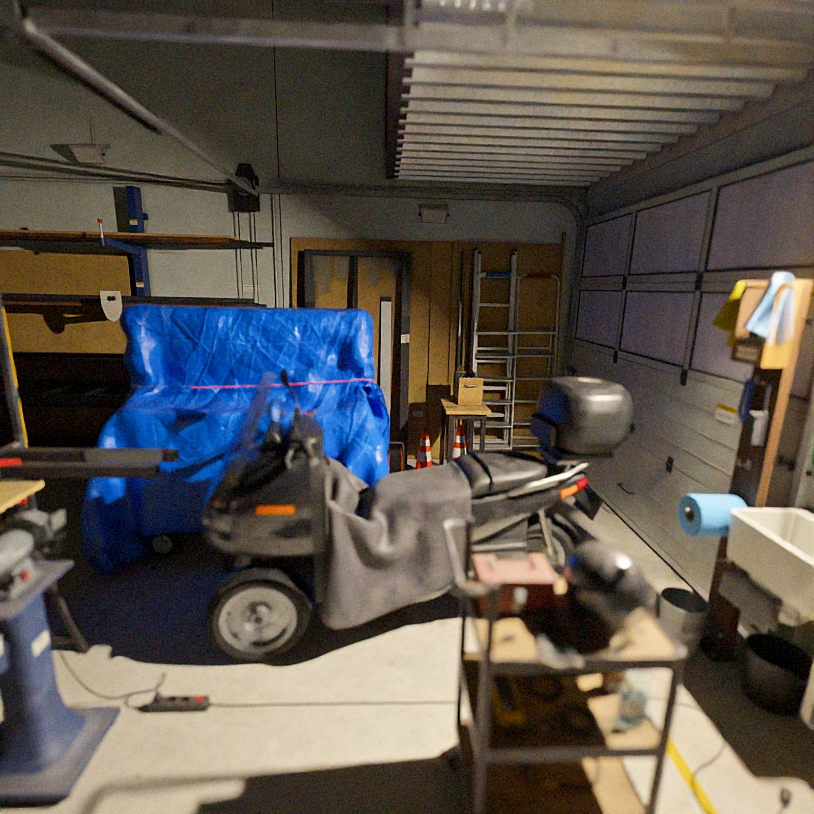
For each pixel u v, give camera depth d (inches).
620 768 67.45
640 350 145.41
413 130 126.99
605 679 64.46
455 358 198.11
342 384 128.44
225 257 188.54
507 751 56.32
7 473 89.53
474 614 61.19
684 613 92.71
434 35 67.57
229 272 189.92
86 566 123.39
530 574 61.38
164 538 127.43
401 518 94.49
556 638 56.74
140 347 121.97
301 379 127.32
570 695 64.59
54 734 71.03
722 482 109.13
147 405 120.99
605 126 121.29
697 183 119.11
